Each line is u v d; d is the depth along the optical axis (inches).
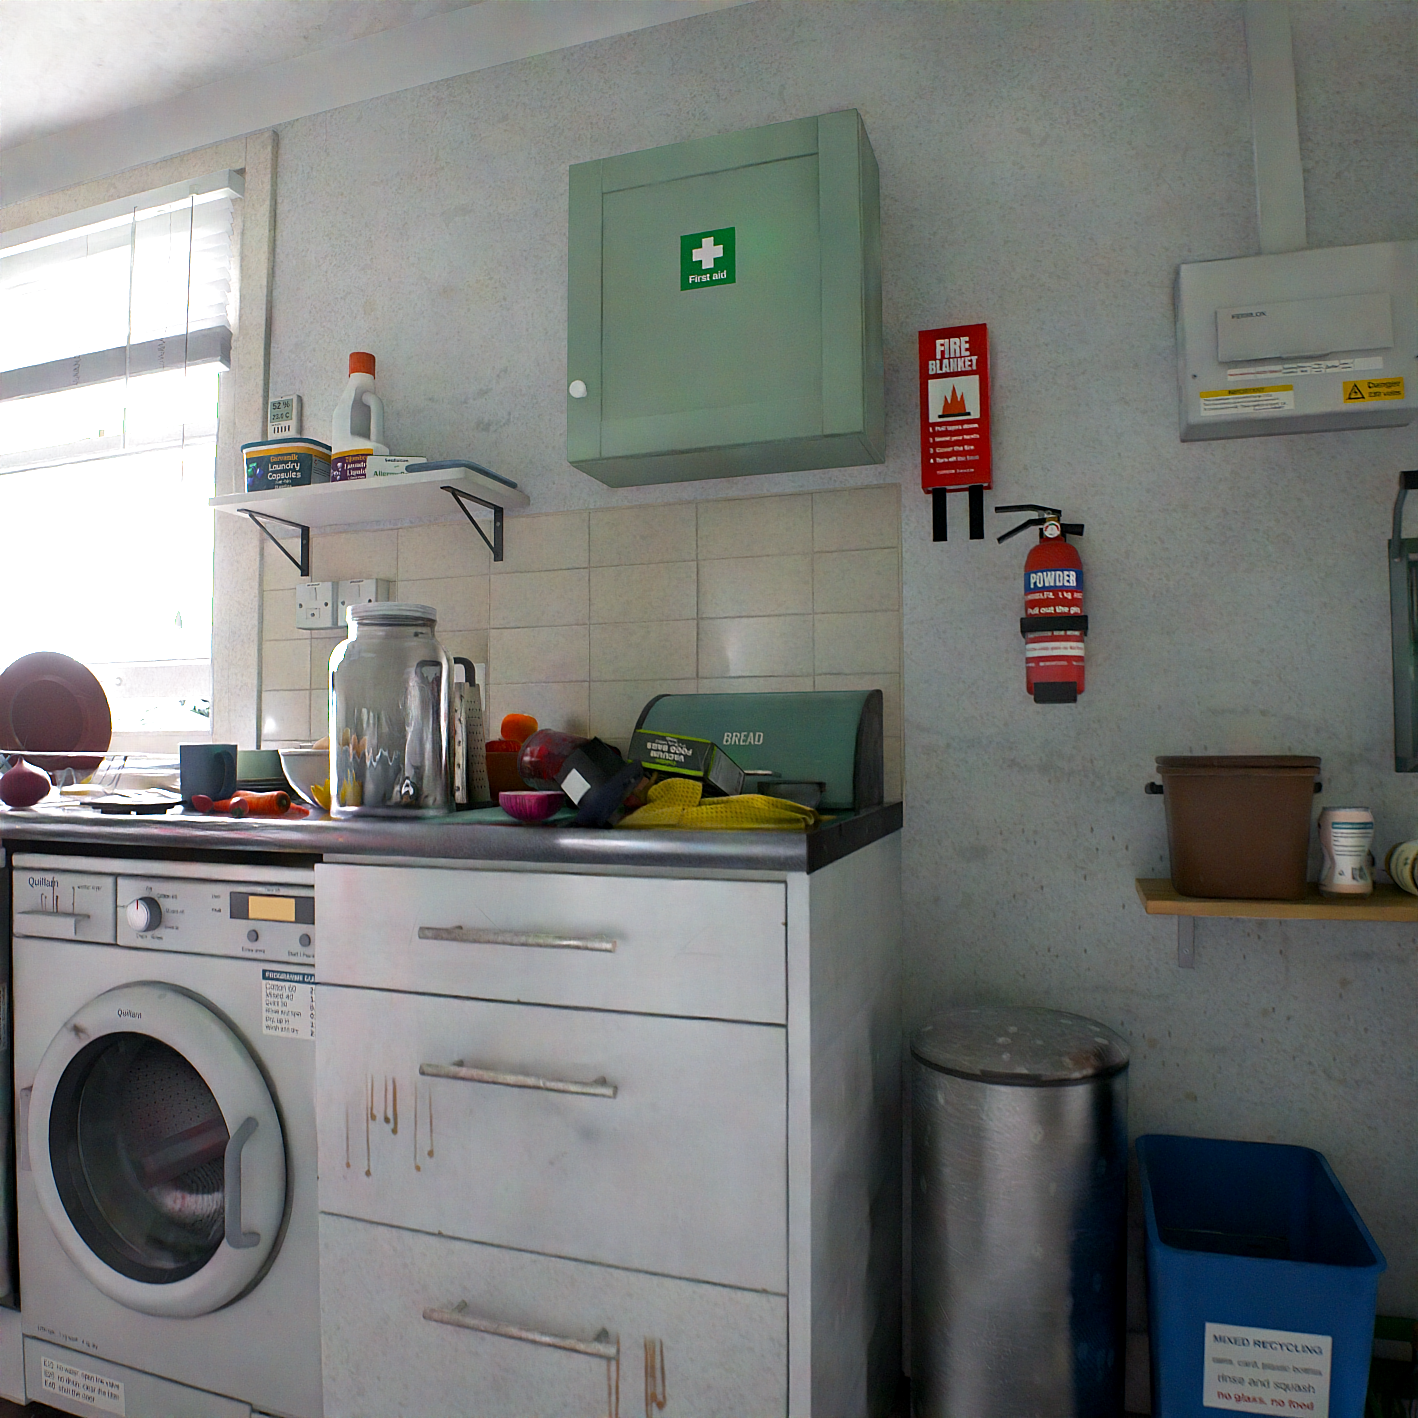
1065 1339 49.46
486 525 74.92
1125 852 60.64
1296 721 57.88
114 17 73.38
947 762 64.17
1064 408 62.53
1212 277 56.18
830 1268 44.89
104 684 89.01
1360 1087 56.14
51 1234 57.71
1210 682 59.43
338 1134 49.19
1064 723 62.00
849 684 65.99
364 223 79.82
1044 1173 49.70
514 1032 46.26
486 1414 46.19
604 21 73.35
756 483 68.74
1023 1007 57.57
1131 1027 60.19
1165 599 60.36
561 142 74.37
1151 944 60.00
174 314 84.18
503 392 75.20
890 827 60.02
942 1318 51.92
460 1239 47.00
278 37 76.63
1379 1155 55.68
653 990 44.17
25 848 61.96
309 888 52.18
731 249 62.51
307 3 73.02
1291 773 50.06
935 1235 52.53
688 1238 43.31
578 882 45.46
